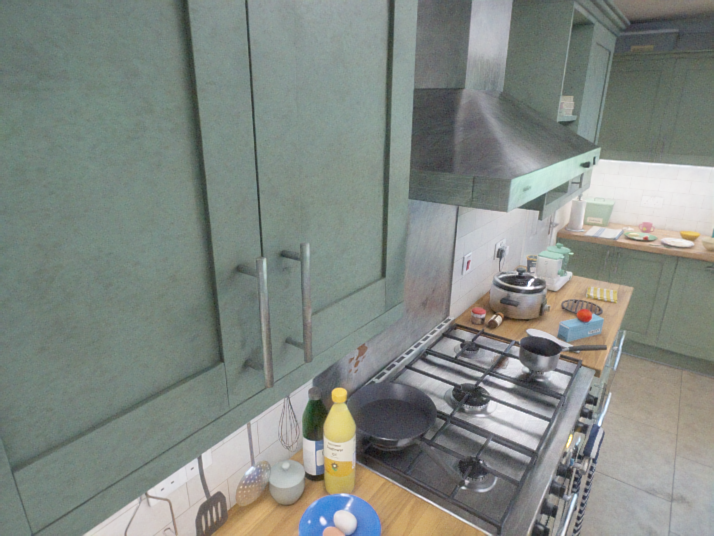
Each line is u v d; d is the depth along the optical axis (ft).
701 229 11.295
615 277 11.056
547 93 5.154
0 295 1.151
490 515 3.489
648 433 8.735
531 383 5.003
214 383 1.769
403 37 2.334
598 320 6.184
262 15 1.597
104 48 1.230
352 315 2.484
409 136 2.585
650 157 10.685
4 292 1.157
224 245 1.670
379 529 3.202
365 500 3.597
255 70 1.621
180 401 1.653
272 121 1.735
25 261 1.181
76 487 1.394
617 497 7.286
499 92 4.111
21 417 1.249
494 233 7.362
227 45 1.508
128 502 1.558
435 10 3.562
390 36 2.274
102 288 1.361
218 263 1.665
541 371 5.141
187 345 1.659
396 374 5.156
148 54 1.329
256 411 2.002
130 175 1.360
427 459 4.044
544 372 5.323
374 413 4.422
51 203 1.203
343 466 3.514
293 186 1.902
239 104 1.596
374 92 2.272
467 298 6.947
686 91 9.984
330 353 2.384
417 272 5.389
